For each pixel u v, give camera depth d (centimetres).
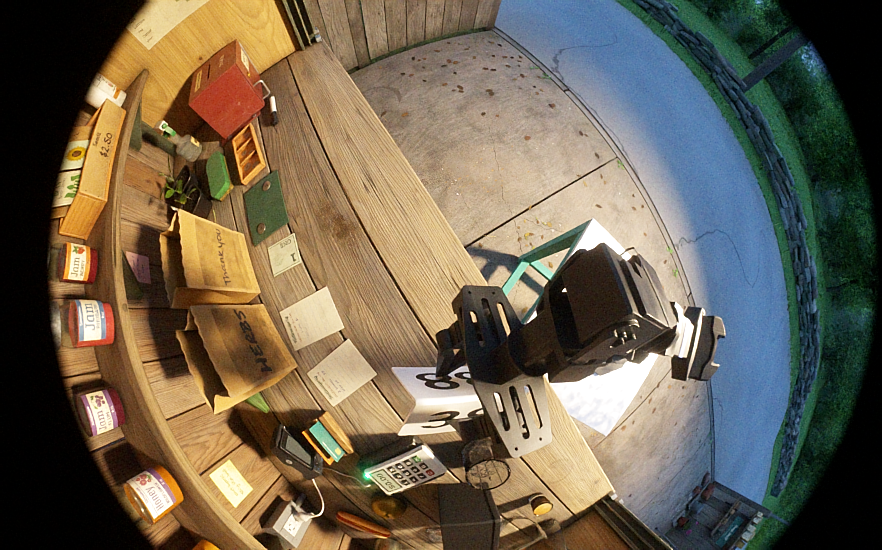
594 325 12.2
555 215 147.5
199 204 39.8
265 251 47.3
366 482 44.1
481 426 19.4
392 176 52.0
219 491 19.6
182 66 23.2
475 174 144.7
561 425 50.4
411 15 116.8
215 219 42.6
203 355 26.7
